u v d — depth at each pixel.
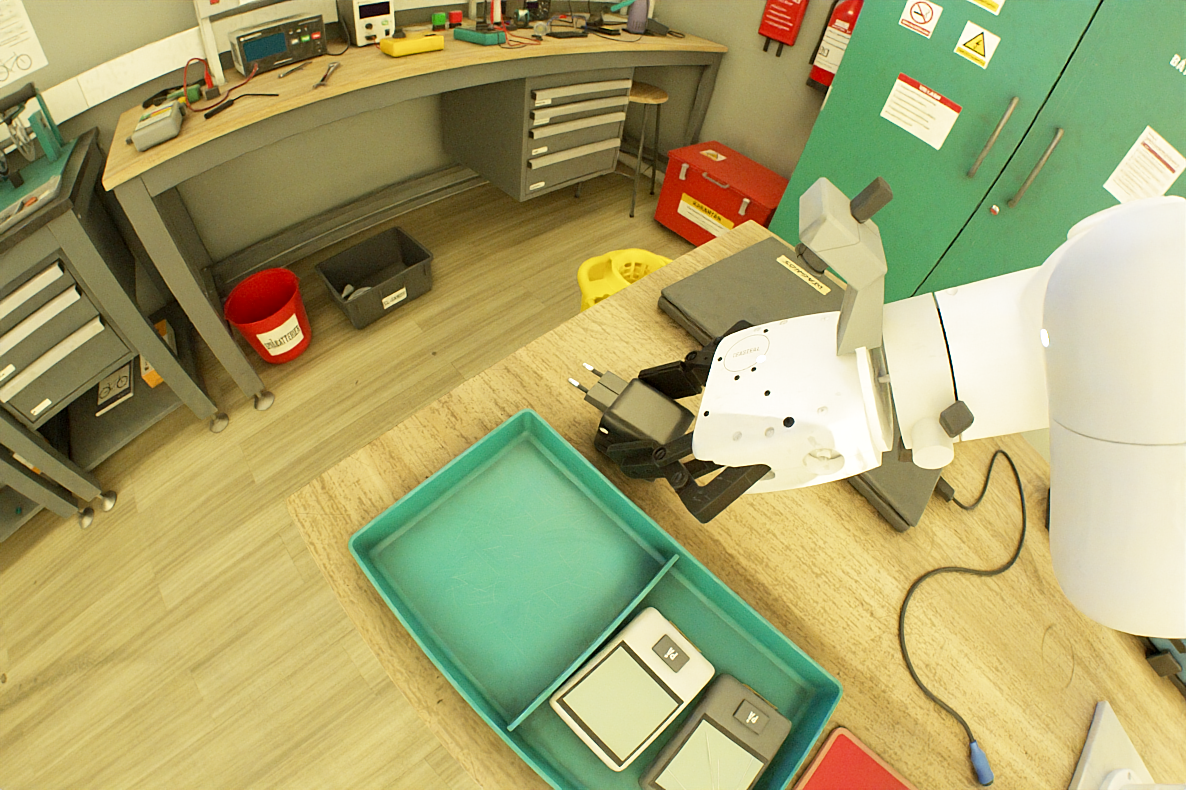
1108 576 0.073
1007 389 0.134
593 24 1.408
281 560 0.998
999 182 0.870
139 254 1.064
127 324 0.759
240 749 0.681
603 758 0.195
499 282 1.753
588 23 1.414
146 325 0.807
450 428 0.331
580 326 0.413
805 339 0.223
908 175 1.073
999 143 0.813
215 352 1.006
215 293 1.246
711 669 0.230
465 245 1.875
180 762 0.602
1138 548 0.063
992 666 0.251
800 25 1.402
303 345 1.398
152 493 1.001
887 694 0.241
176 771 0.583
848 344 0.181
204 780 0.598
